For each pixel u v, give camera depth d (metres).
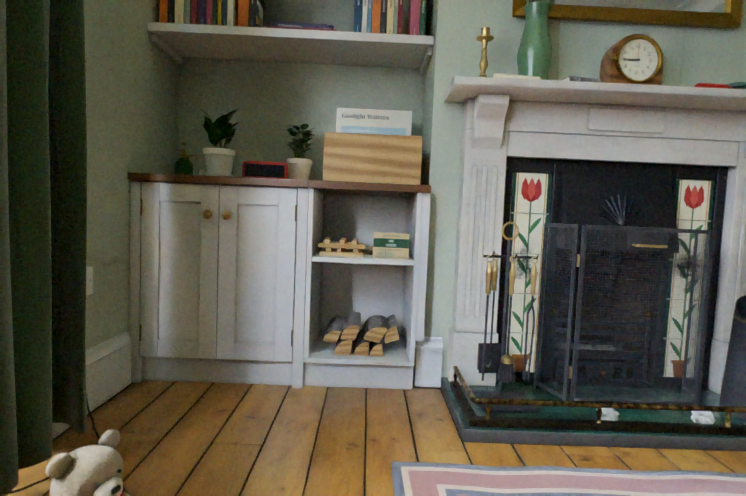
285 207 1.739
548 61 1.648
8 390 0.946
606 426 1.435
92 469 0.796
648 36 1.657
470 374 1.775
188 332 1.772
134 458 1.244
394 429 1.478
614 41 1.790
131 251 1.740
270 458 1.273
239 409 1.578
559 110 1.730
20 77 0.977
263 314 1.773
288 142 2.149
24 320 1.024
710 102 1.644
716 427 1.443
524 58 1.655
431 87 1.866
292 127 2.145
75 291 1.186
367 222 2.142
